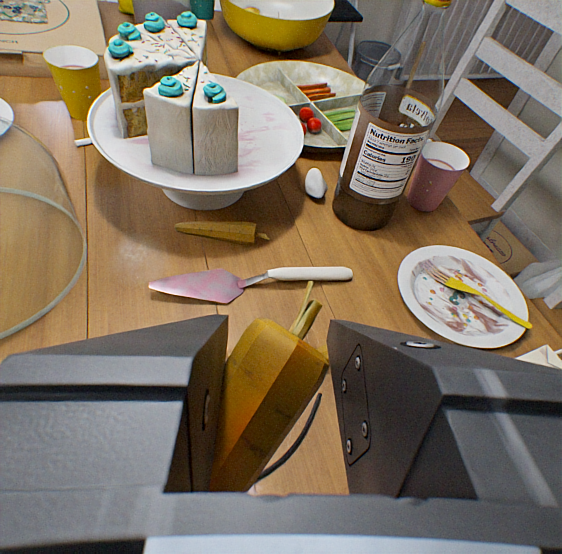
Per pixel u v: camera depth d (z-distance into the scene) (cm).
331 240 66.6
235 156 55.8
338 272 60.1
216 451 13.2
